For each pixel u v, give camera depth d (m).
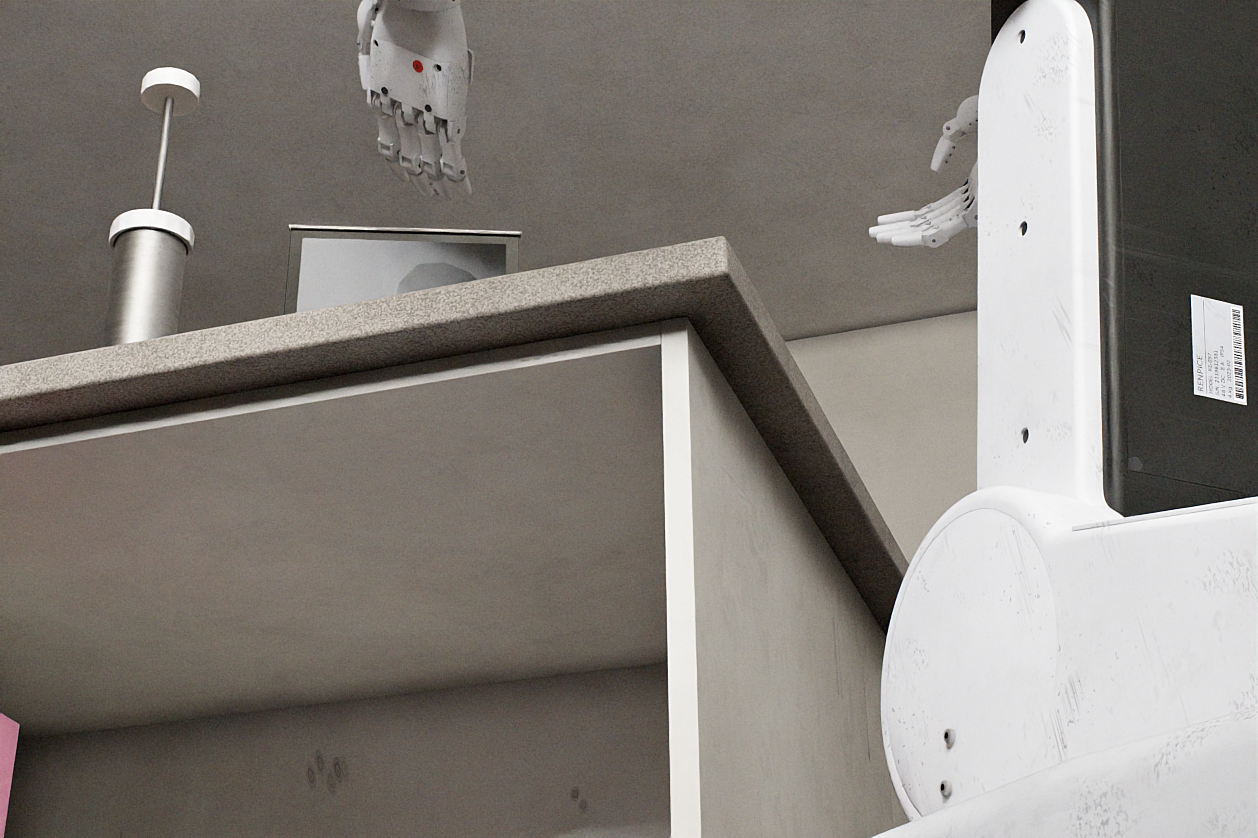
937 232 1.680
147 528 1.684
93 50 3.768
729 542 1.431
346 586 1.774
